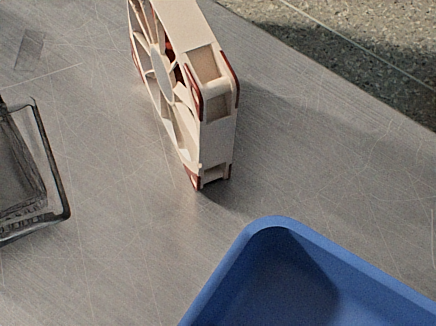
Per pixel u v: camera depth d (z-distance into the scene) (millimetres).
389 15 1760
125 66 624
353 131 606
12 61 622
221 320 532
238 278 536
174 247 560
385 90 1675
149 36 555
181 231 566
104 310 539
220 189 581
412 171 593
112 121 602
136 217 569
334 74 628
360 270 520
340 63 1700
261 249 544
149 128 601
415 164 595
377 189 585
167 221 569
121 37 636
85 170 584
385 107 616
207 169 575
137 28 592
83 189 577
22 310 537
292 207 577
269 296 544
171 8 501
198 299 508
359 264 522
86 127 599
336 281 539
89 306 540
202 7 651
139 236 563
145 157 590
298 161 593
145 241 561
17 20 639
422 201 582
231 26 644
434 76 1694
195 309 505
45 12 644
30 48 628
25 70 619
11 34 633
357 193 583
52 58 625
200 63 495
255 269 548
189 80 481
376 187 586
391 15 1760
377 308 534
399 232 571
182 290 547
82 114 604
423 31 1744
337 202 580
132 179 582
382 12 1763
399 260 562
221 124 509
